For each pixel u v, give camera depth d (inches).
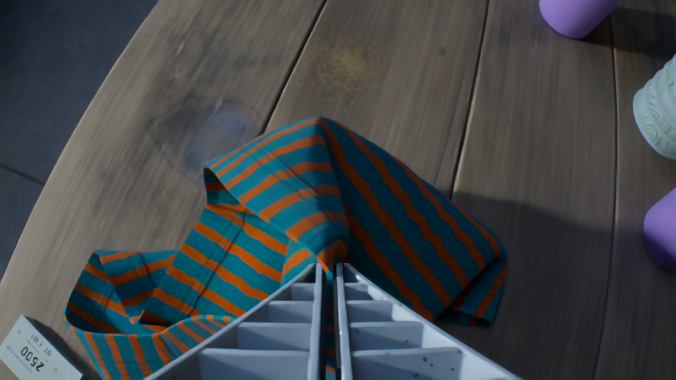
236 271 10.15
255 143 8.45
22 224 45.16
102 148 12.39
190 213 11.92
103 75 53.25
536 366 11.12
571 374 11.07
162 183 12.16
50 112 50.72
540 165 13.43
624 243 12.71
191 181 12.26
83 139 12.44
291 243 8.81
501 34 15.34
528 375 11.01
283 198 6.73
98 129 12.60
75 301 10.35
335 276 5.54
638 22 16.88
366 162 9.51
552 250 12.41
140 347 8.97
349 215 9.40
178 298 10.12
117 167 12.22
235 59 13.88
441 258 10.19
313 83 13.74
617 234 12.81
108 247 11.35
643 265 12.49
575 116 14.31
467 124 13.80
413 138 13.36
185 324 8.37
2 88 51.49
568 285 12.05
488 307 10.95
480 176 13.08
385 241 9.77
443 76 14.34
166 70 13.54
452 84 14.25
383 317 4.63
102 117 12.76
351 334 4.06
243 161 7.93
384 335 4.07
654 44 16.47
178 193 12.10
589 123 14.27
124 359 9.08
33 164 47.97
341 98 13.66
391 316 4.63
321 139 8.25
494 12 15.74
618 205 13.20
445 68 14.47
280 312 4.61
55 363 9.72
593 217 12.93
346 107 13.56
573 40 15.73
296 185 7.03
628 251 12.62
